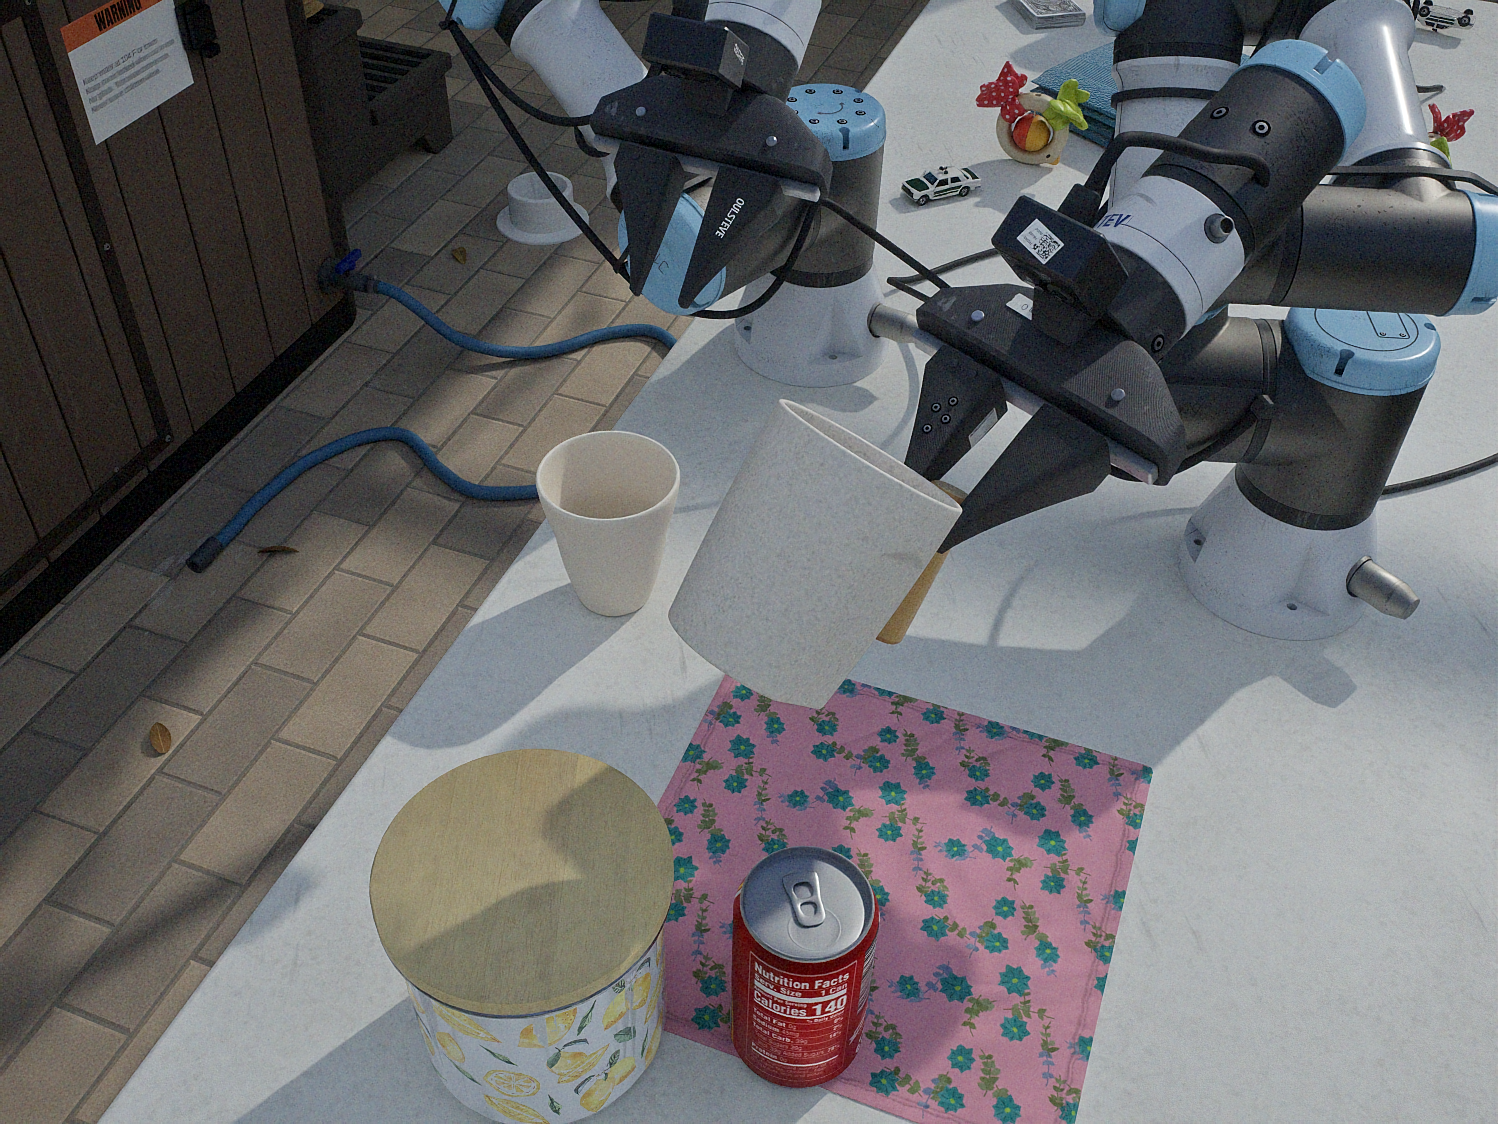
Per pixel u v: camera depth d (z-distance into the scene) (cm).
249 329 221.2
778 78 77.6
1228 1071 71.8
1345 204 71.3
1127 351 60.7
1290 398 84.3
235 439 225.6
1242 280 72.2
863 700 89.4
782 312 111.2
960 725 88.1
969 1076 71.2
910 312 122.2
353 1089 70.0
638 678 90.4
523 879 62.8
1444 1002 74.9
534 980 59.3
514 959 60.0
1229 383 84.3
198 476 218.7
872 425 110.3
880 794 84.0
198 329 209.8
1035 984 75.0
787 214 100.2
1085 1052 72.3
